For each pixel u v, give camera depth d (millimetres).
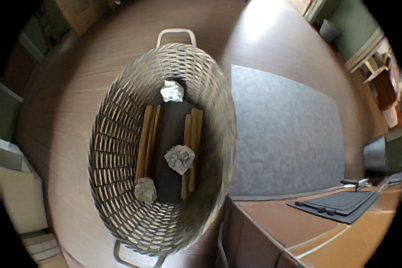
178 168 263
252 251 134
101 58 507
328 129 417
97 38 580
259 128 411
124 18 636
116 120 255
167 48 247
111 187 214
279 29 599
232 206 294
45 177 330
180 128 329
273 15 672
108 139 232
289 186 362
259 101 436
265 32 567
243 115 421
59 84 483
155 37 530
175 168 277
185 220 225
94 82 463
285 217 165
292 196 313
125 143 297
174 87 308
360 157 380
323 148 395
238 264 156
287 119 421
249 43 523
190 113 356
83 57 529
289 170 376
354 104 479
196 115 338
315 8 529
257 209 227
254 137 403
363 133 423
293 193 356
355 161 376
